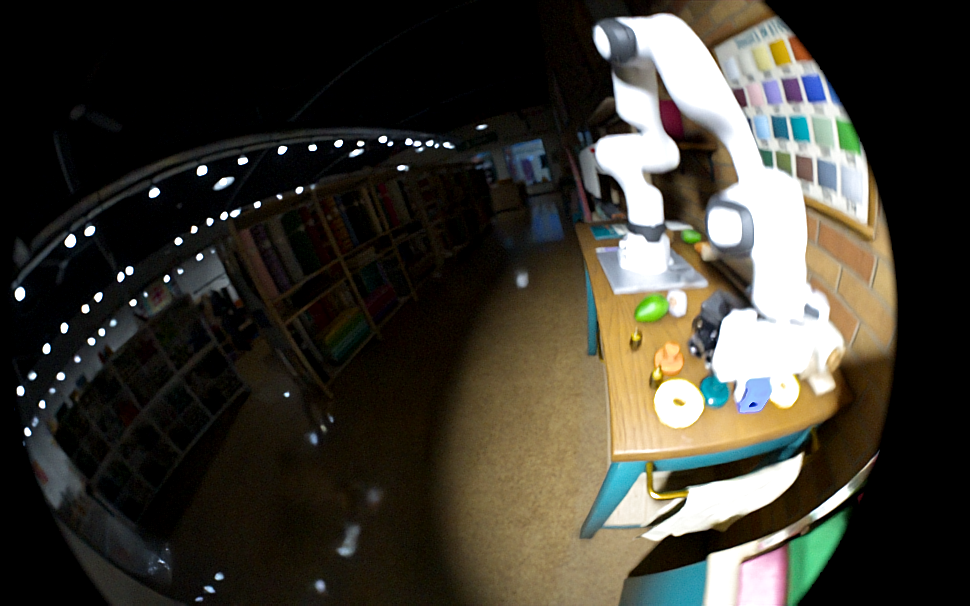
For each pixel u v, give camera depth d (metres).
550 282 2.671
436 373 1.978
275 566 0.752
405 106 5.498
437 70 3.789
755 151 0.120
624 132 1.327
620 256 0.690
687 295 0.454
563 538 0.729
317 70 2.328
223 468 1.521
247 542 0.873
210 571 0.572
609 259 0.716
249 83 1.701
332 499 1.182
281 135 2.812
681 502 0.256
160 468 1.255
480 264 3.891
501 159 10.196
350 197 2.384
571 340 1.782
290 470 1.434
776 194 0.087
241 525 0.990
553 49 2.335
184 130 1.536
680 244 0.675
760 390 0.161
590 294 1.349
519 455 1.171
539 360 1.729
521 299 2.553
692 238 0.627
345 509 1.112
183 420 1.762
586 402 1.290
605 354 0.430
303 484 1.308
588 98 1.891
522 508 0.919
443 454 1.320
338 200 2.239
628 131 1.237
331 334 2.167
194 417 1.900
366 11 1.389
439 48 2.864
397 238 3.084
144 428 1.219
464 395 1.681
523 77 4.894
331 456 1.495
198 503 1.123
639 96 0.297
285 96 2.586
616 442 0.279
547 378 1.561
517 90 5.997
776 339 0.132
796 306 0.095
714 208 0.195
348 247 2.382
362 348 2.736
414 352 2.338
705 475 0.502
